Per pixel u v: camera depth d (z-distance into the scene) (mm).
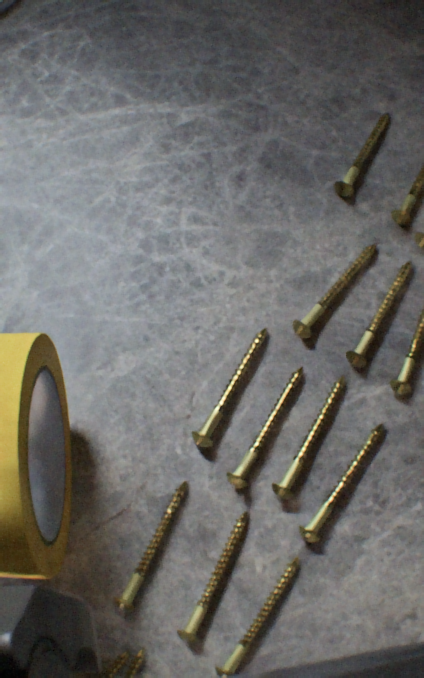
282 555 367
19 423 280
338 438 388
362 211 434
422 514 373
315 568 364
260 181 440
